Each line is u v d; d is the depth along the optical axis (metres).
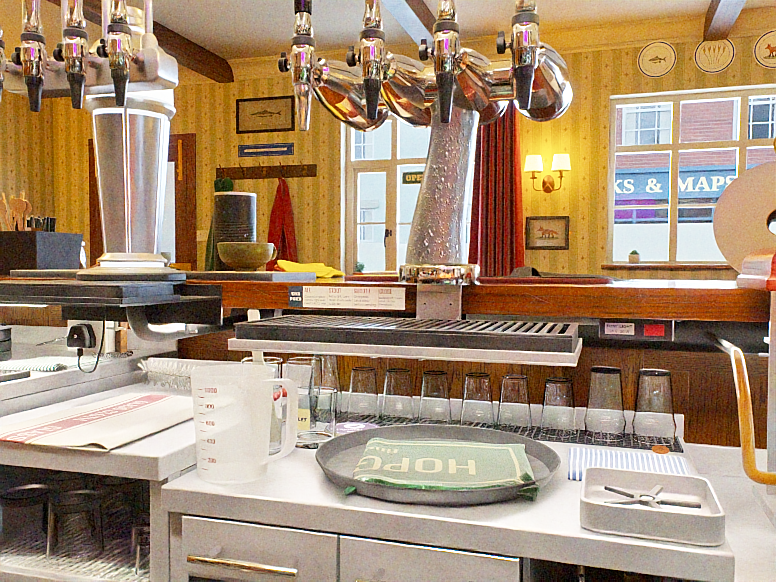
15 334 1.843
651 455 1.094
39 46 1.040
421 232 1.043
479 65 0.945
